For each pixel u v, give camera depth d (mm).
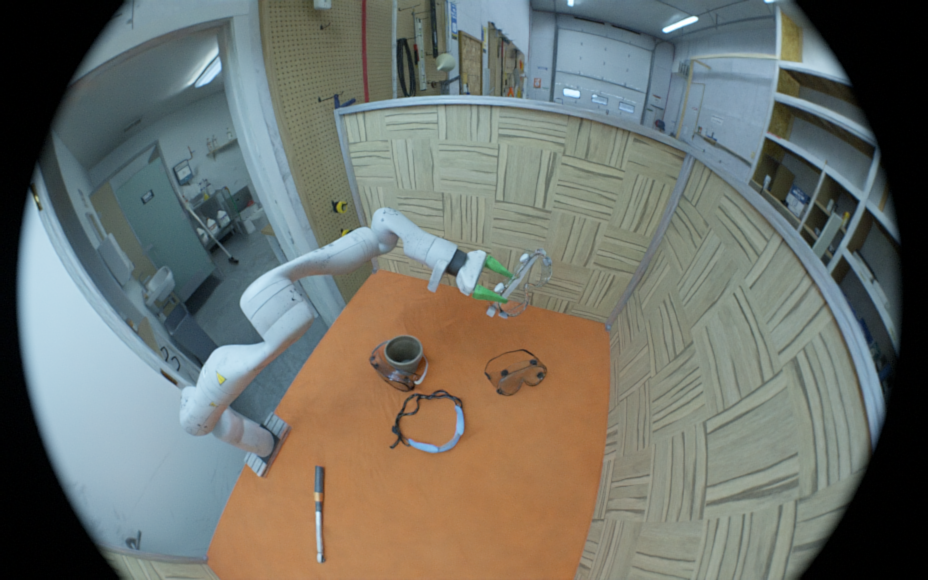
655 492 278
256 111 571
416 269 1035
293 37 505
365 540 411
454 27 1562
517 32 3764
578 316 907
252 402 1354
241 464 675
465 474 557
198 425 285
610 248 666
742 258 234
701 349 316
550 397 701
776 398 115
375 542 410
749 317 206
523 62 4814
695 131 3942
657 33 3476
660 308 513
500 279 916
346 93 936
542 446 599
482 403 701
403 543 416
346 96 946
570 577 316
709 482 169
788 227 118
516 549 401
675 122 5101
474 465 574
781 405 103
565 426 633
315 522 423
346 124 647
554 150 538
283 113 675
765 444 104
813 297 82
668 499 234
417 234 535
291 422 627
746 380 183
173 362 800
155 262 1274
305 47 586
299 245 1030
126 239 860
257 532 345
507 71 3709
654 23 2903
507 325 894
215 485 493
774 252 158
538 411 674
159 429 326
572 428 627
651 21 2873
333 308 1380
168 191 1235
